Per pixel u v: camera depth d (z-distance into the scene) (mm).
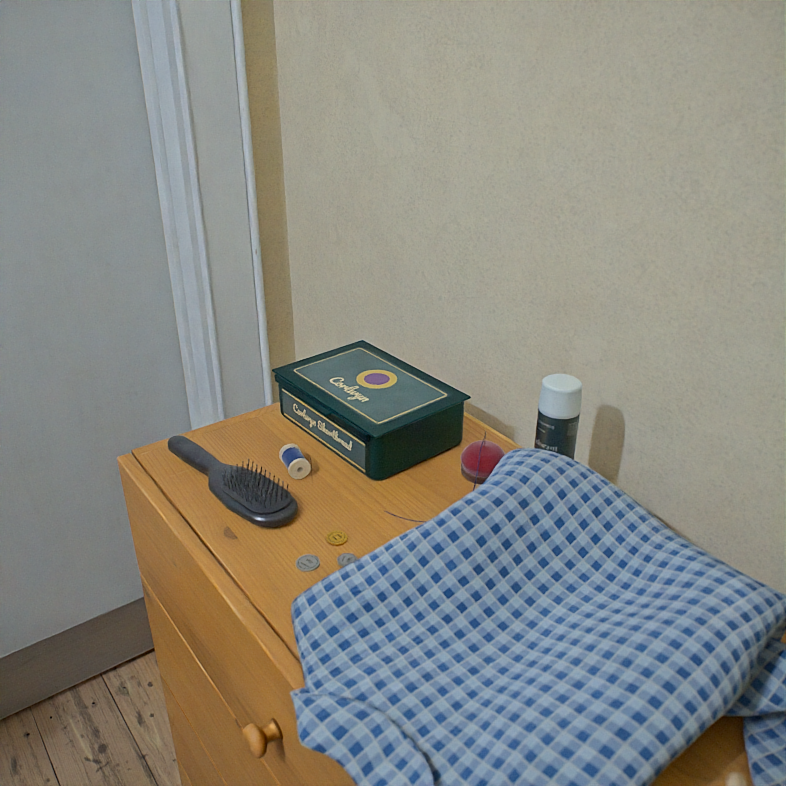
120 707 1625
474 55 923
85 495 1495
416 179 1079
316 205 1319
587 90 806
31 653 1557
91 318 1369
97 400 1435
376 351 1076
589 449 951
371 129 1131
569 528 728
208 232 1318
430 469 938
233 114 1265
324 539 820
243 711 807
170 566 892
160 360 1481
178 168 1276
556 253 905
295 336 1526
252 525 841
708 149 716
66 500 1475
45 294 1305
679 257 773
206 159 1267
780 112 654
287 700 673
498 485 727
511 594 701
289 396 1012
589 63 795
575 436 835
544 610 687
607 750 526
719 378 775
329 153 1241
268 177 1364
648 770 514
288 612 725
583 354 915
